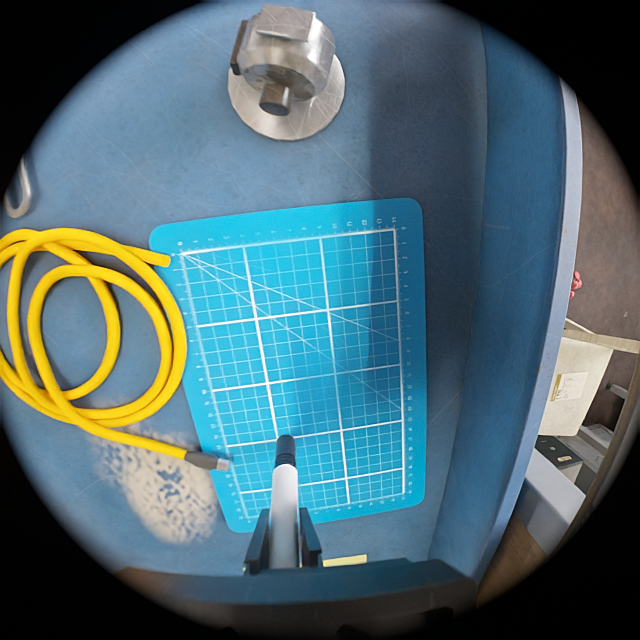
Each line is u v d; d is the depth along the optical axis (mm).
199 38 155
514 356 172
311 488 240
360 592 64
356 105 175
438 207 196
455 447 241
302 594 64
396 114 178
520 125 153
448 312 215
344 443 231
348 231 191
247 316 199
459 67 173
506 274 178
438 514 267
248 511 240
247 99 163
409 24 163
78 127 160
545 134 136
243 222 184
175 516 239
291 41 116
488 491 192
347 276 199
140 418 204
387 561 90
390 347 214
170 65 158
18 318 185
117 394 206
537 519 190
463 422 229
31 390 184
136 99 161
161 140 169
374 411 226
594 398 1528
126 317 193
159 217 180
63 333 191
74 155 164
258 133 172
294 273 195
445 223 199
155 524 240
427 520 268
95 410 202
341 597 62
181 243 183
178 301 192
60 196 169
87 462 218
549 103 128
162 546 248
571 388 938
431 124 182
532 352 157
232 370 207
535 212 151
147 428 215
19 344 185
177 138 170
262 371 210
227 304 195
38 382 198
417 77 173
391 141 182
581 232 1266
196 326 197
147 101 162
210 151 174
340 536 261
